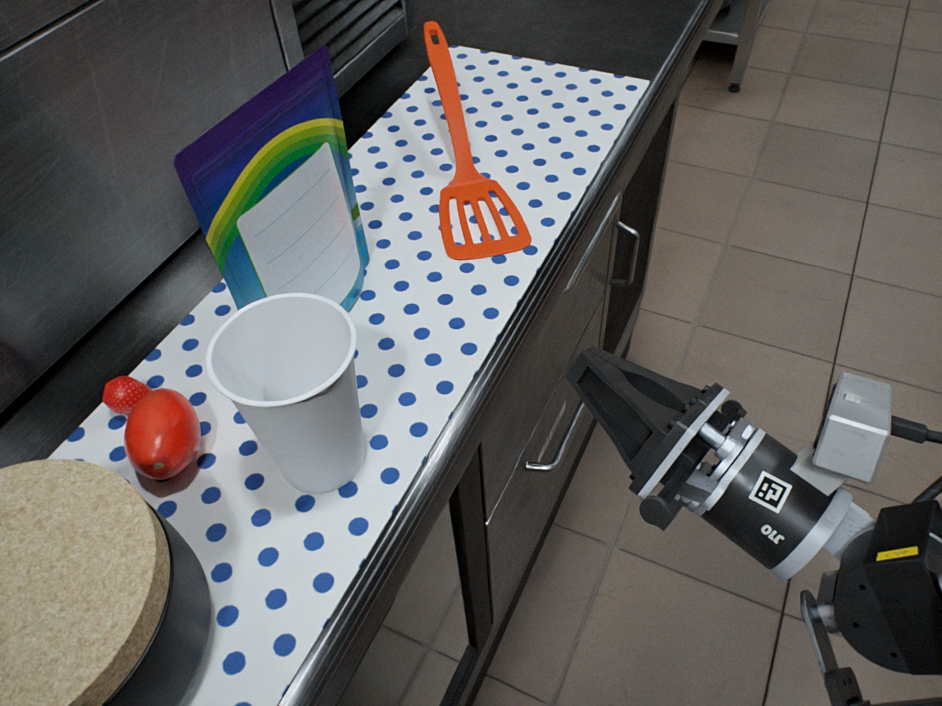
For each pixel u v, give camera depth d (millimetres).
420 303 628
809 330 1818
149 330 627
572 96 833
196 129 652
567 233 685
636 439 390
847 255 1986
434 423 545
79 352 614
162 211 645
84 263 586
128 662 364
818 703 1264
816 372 1732
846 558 372
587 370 406
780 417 1654
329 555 480
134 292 659
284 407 417
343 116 834
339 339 477
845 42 2734
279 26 710
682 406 401
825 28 2811
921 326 1809
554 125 796
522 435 955
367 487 512
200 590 432
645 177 1243
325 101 532
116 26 549
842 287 1909
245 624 453
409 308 625
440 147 780
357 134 808
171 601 394
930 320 1820
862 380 380
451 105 731
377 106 844
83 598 371
